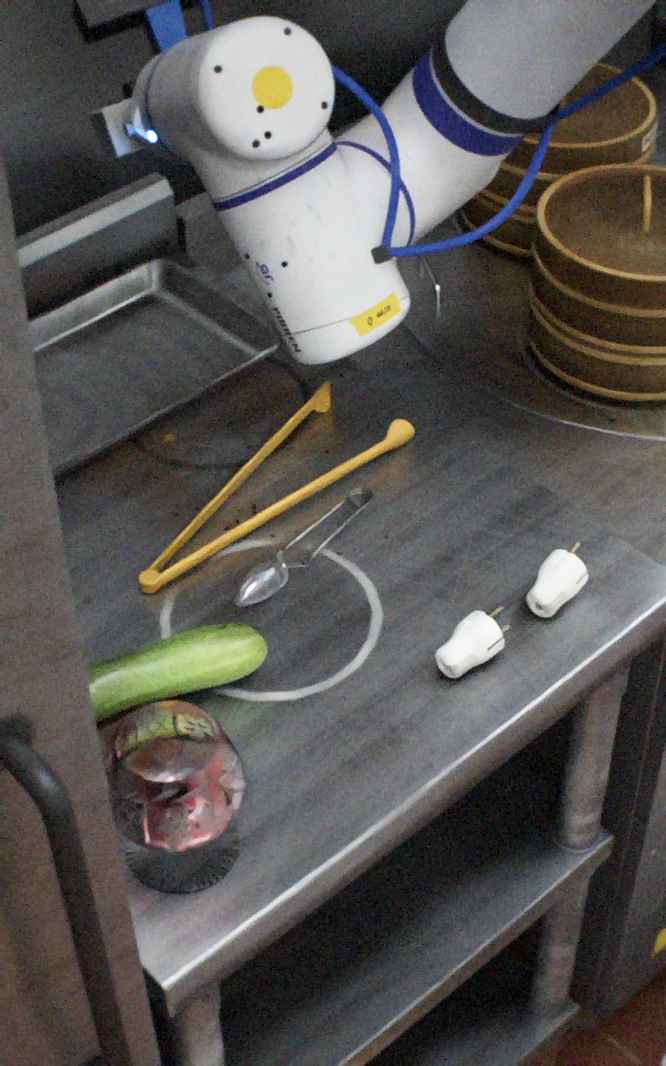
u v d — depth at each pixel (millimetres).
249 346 1563
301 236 1155
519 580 1336
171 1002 1080
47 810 794
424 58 1193
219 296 1583
